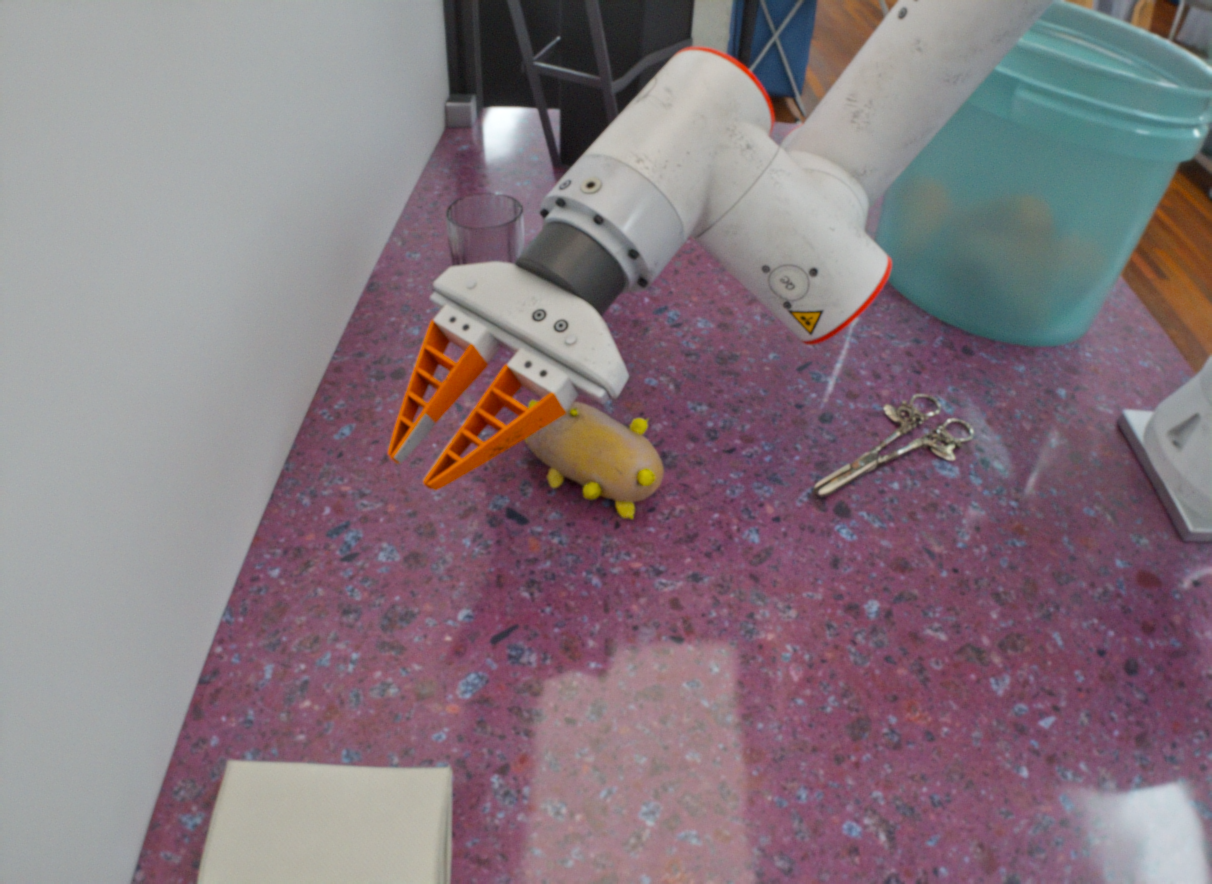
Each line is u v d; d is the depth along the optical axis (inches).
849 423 23.61
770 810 14.91
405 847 13.28
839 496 21.38
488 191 34.14
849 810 14.88
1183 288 94.69
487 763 15.53
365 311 27.13
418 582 18.85
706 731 16.23
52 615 11.27
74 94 10.92
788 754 15.83
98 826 12.04
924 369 25.77
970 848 14.13
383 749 15.62
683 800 15.07
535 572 19.22
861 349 26.43
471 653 17.47
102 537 12.82
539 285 16.11
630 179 15.73
